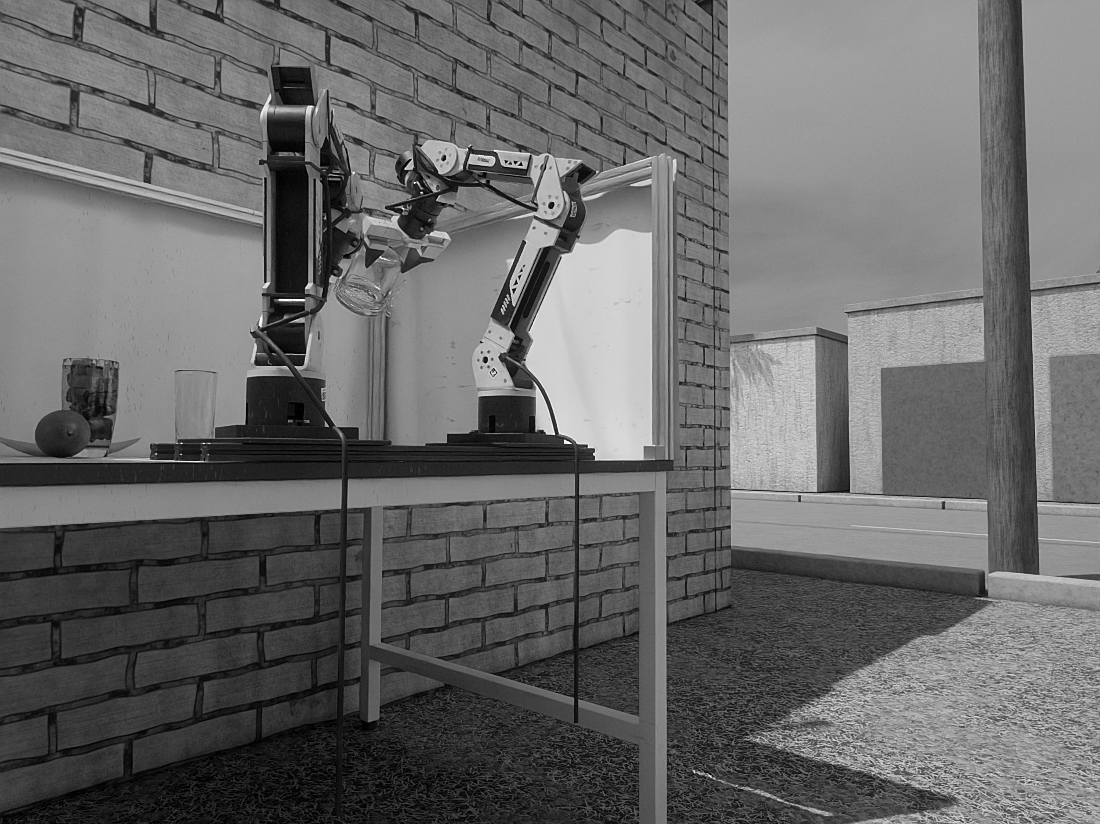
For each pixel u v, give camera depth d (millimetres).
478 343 1839
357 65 2159
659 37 3296
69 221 1557
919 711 2154
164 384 1687
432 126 2353
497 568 2497
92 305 1578
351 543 2097
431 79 2355
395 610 2197
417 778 1690
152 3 1754
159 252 1681
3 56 1539
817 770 1747
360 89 2164
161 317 1680
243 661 1864
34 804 1539
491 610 2472
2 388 1463
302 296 954
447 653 2333
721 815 1527
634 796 1609
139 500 753
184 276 1723
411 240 1381
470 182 1342
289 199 998
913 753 1851
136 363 1645
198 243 1749
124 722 1665
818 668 2581
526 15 2680
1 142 1532
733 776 1712
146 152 1735
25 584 1539
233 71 1891
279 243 998
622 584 2986
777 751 1857
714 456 3530
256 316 1841
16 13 1558
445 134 2390
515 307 1210
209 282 1764
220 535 1832
